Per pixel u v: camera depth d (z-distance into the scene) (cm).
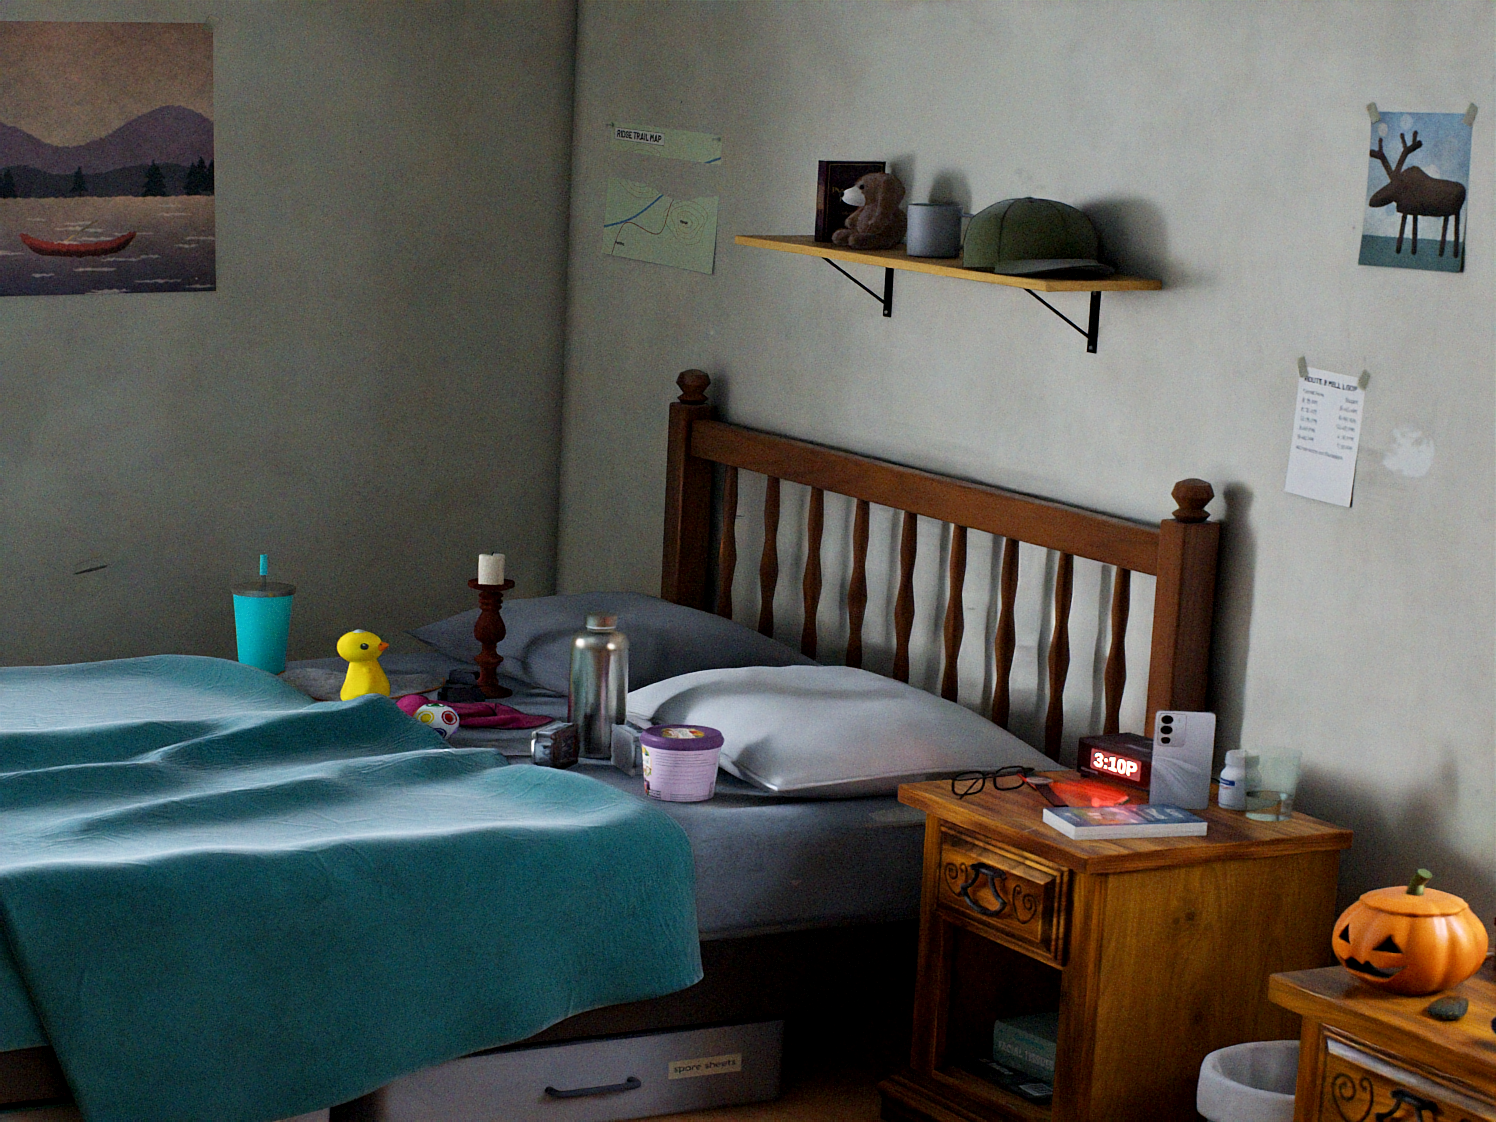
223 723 528.4
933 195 570.1
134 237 643.3
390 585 682.4
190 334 652.5
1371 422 480.3
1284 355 495.5
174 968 453.9
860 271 591.2
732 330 630.0
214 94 644.0
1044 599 551.4
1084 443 539.0
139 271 645.1
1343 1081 412.7
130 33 634.3
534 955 477.6
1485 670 464.1
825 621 609.6
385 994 468.8
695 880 487.9
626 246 661.3
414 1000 471.3
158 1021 454.3
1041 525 538.1
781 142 610.4
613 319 669.0
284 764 519.2
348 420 670.5
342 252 662.2
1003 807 478.7
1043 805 480.7
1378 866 486.1
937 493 562.7
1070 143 536.3
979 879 477.0
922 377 577.1
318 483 670.8
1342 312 483.9
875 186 561.5
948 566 574.6
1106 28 526.1
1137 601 530.2
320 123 654.4
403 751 529.1
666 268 649.5
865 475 581.1
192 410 656.1
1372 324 478.6
